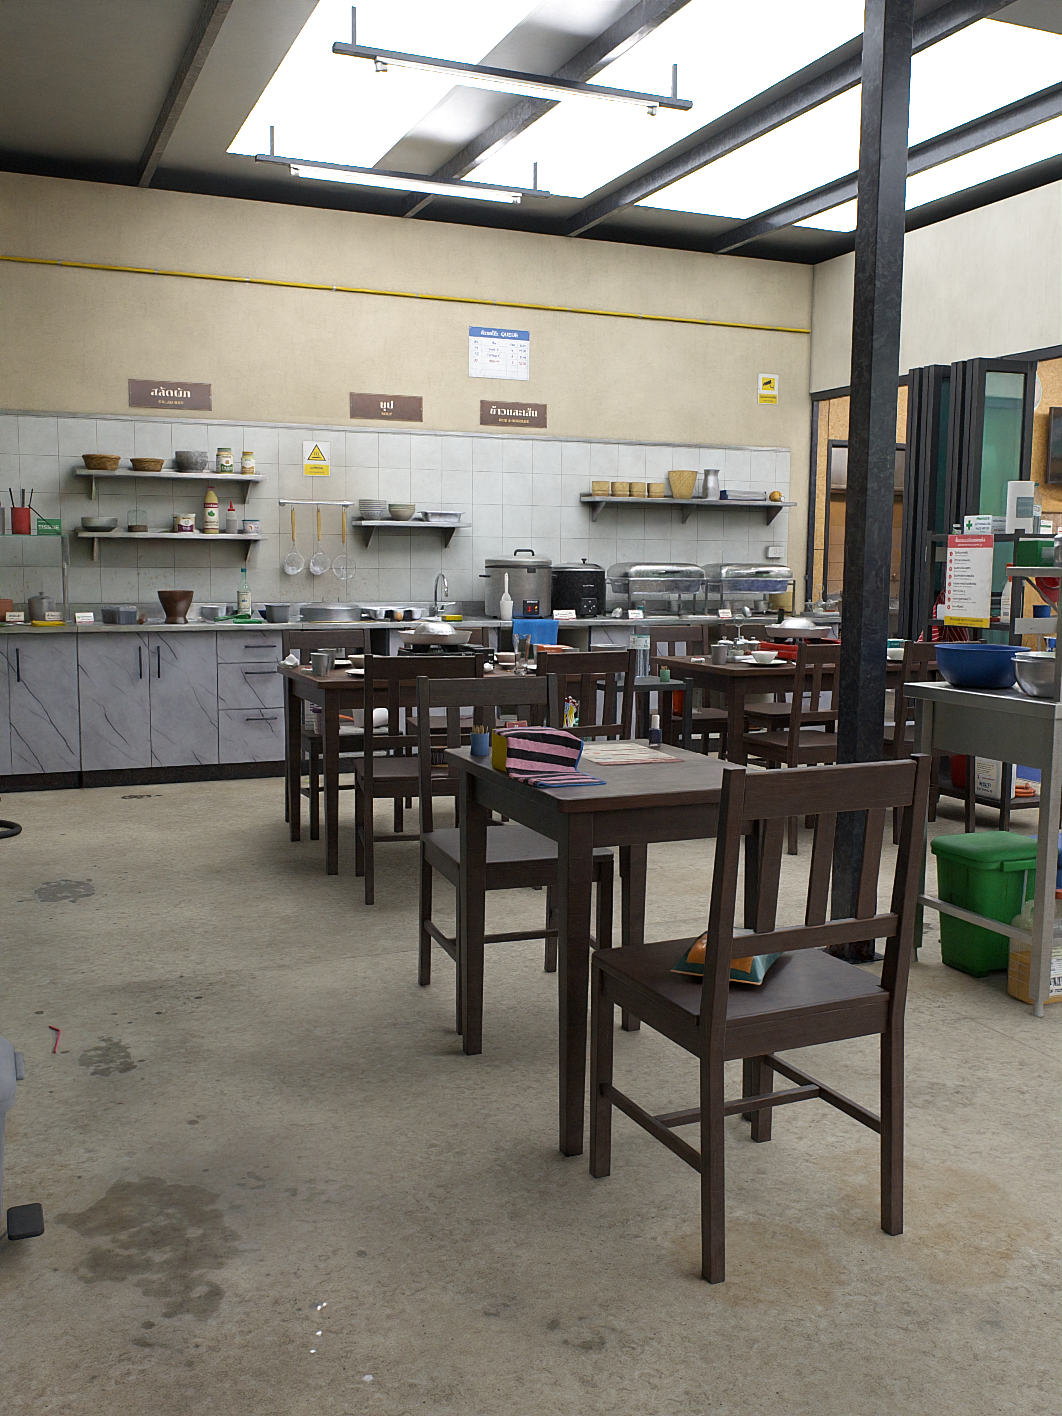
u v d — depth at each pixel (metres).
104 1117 2.794
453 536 7.940
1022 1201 2.463
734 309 8.535
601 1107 2.524
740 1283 2.175
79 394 7.027
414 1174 2.549
